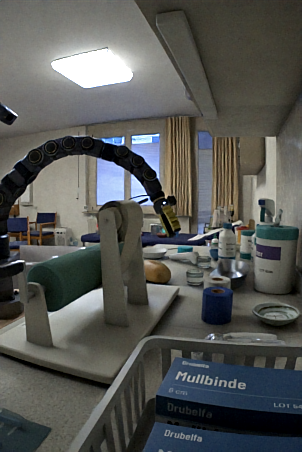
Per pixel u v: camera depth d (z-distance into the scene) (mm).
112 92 3565
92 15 1809
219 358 410
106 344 417
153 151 5050
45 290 419
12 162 5958
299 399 183
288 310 545
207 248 1359
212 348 272
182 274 903
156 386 346
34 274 426
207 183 4830
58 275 413
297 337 456
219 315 528
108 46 2322
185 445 150
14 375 352
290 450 136
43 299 394
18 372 360
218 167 4543
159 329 518
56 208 5708
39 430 253
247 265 846
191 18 391
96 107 4201
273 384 207
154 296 637
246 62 537
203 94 697
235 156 4384
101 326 481
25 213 5982
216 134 1279
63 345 408
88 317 517
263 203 813
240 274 871
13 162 5948
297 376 213
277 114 896
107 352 394
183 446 150
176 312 599
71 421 274
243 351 264
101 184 5441
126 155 850
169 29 393
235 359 404
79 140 839
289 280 681
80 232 5593
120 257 489
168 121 4716
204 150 4772
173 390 209
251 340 411
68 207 5615
